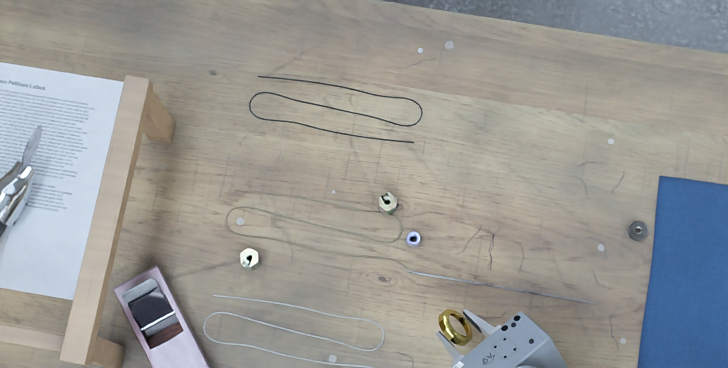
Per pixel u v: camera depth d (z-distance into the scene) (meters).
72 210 1.469
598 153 1.469
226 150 1.483
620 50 1.501
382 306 1.431
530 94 1.490
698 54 1.497
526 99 1.488
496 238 1.447
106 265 1.280
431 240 1.449
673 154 1.467
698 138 1.471
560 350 1.413
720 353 1.405
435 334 1.422
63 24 1.529
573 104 1.485
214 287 1.442
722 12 2.354
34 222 1.467
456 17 1.517
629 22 2.354
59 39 1.524
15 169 1.439
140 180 1.477
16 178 1.434
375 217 1.458
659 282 1.426
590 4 2.365
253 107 1.495
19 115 1.500
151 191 1.473
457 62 1.502
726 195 1.449
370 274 1.441
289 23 1.521
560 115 1.482
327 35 1.516
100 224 1.290
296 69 1.506
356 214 1.459
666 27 2.349
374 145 1.479
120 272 1.450
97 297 1.271
